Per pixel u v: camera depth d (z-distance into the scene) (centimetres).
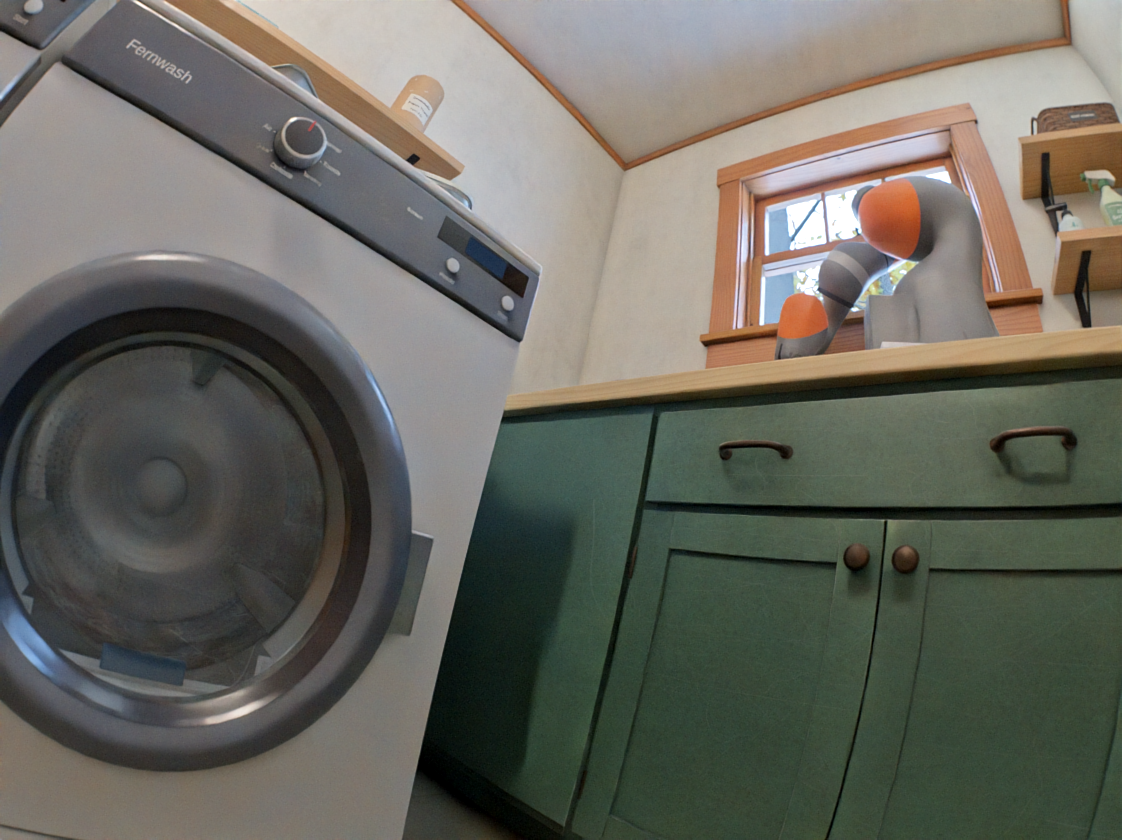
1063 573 36.2
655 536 75.7
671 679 65.1
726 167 178.7
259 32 81.2
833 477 60.1
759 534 64.5
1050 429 38.7
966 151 109.5
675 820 54.9
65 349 28.5
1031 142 78.9
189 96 36.7
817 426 64.2
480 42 163.2
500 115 169.9
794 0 125.9
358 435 47.9
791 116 167.0
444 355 61.0
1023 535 40.6
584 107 200.3
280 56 88.3
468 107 158.6
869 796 40.8
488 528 102.7
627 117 200.6
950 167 124.5
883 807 39.1
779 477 65.5
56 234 29.0
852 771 43.5
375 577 47.8
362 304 53.0
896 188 71.9
